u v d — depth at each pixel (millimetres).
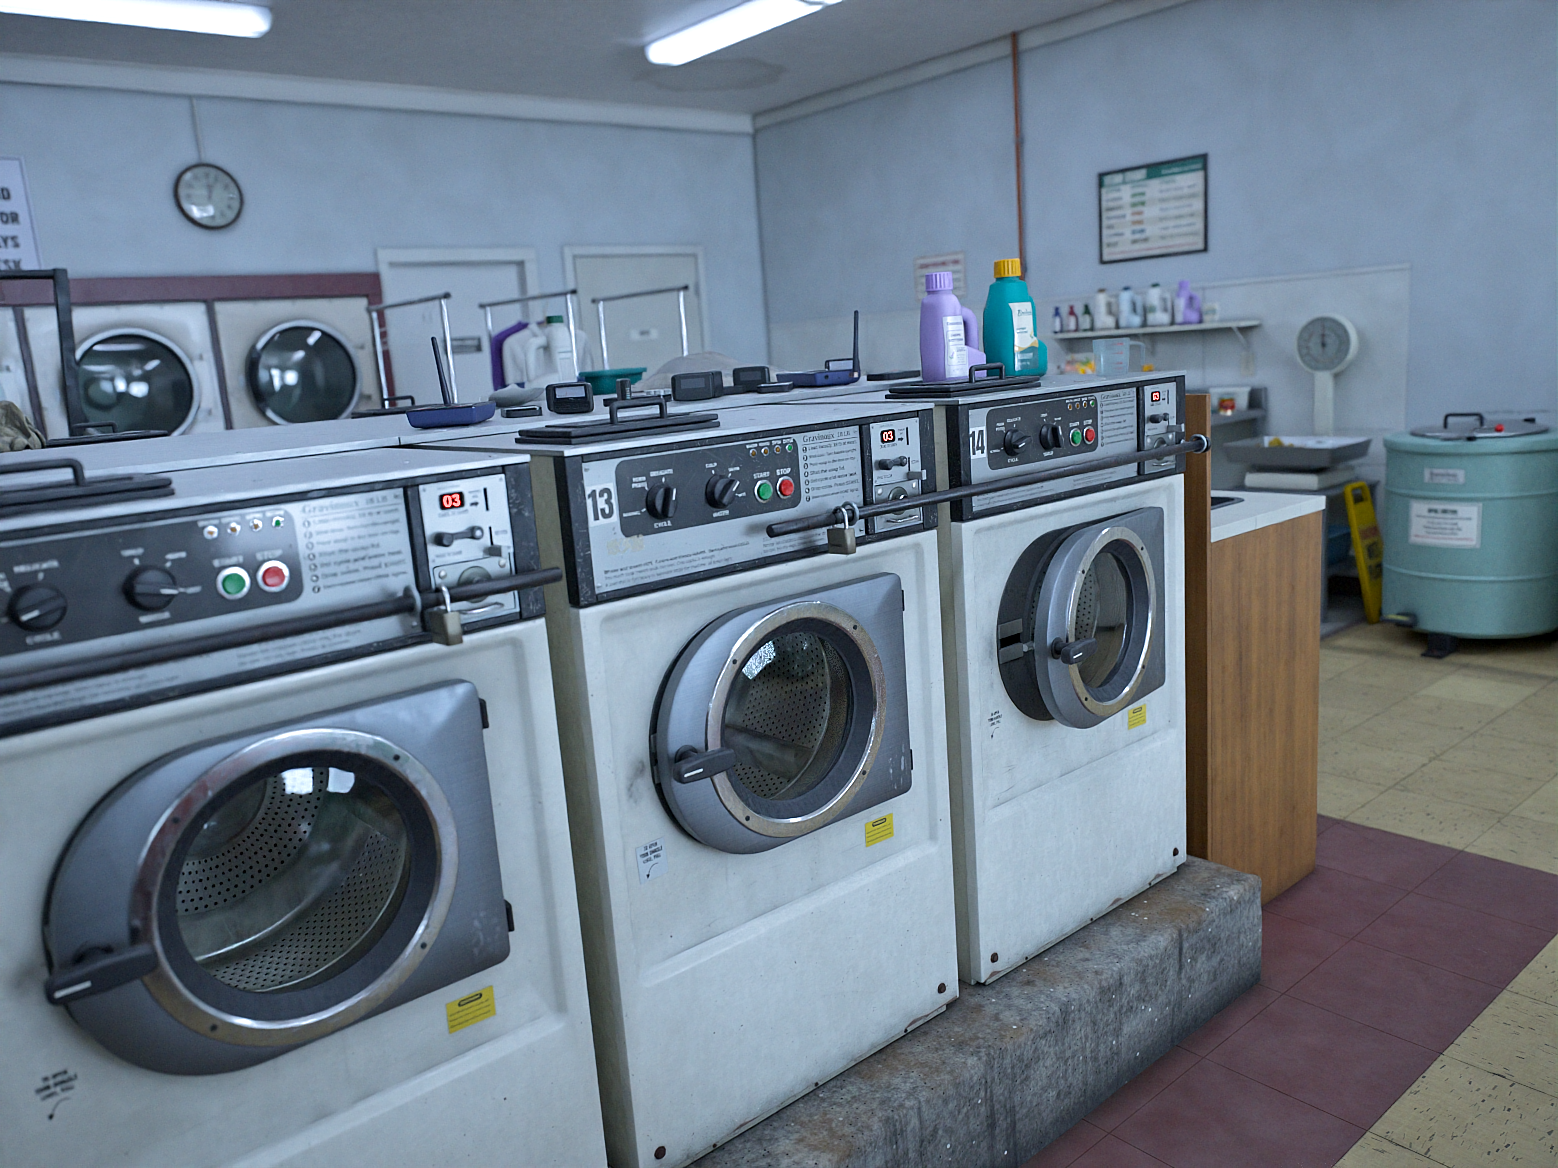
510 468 1392
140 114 5913
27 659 1103
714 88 7373
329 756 1276
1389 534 4815
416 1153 1409
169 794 1171
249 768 1214
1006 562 2027
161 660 1131
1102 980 2102
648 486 1528
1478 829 3114
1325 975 2489
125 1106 1207
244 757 1210
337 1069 1348
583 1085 1555
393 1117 1385
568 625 1512
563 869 1501
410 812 1350
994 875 2073
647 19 5748
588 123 7516
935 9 5951
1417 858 2978
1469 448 4437
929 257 7313
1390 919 2695
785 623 1667
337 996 1310
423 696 1332
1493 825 3131
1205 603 2500
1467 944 2567
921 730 1931
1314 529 2771
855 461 1761
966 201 7022
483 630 1399
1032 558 2069
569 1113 1545
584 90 7163
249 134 6245
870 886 1871
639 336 7906
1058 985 2087
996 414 1956
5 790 1111
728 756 1560
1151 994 2211
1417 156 5120
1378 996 2400
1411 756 3644
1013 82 6576
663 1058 1637
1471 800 3296
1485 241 4980
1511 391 5007
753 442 1632
